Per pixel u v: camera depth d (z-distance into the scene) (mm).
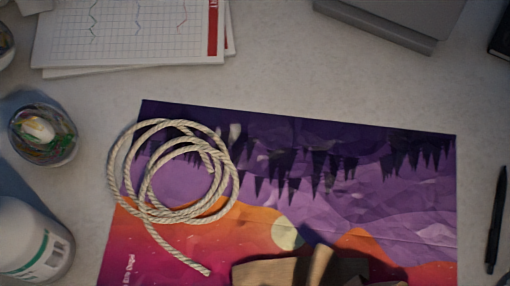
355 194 653
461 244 627
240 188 660
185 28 743
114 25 749
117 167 677
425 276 613
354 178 662
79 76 731
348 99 706
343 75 721
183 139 675
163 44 734
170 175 670
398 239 630
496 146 674
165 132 693
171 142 677
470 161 667
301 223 641
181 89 719
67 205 659
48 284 621
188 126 696
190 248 633
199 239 637
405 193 652
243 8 769
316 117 697
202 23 746
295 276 606
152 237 639
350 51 735
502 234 630
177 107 707
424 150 674
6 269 520
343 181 660
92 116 706
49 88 725
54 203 660
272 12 765
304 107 703
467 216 640
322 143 681
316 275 567
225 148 675
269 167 670
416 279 612
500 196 639
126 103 713
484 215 640
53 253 570
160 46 733
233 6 771
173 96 715
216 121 698
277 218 644
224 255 628
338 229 637
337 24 754
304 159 673
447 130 685
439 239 629
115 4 763
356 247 628
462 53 729
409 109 698
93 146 689
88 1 766
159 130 695
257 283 600
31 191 667
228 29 748
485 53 728
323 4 744
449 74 717
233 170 658
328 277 590
